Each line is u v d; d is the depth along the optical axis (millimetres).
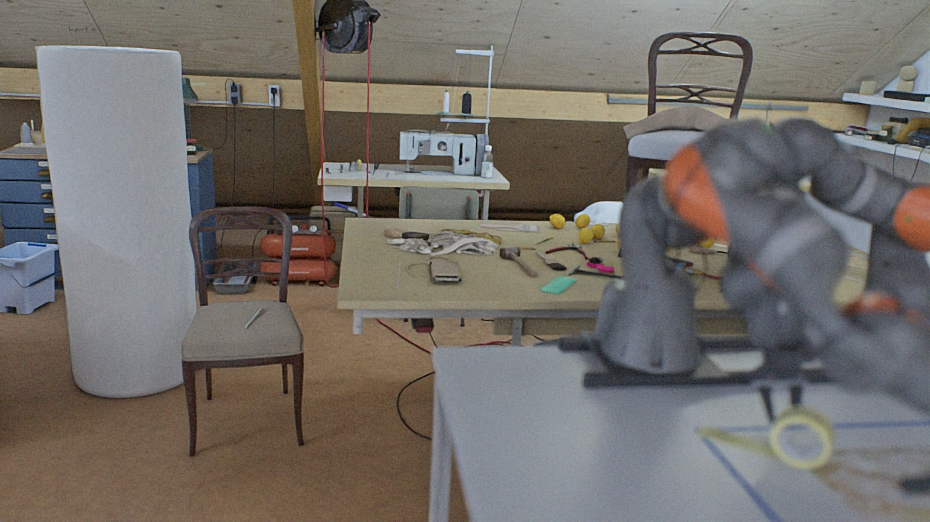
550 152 6022
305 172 6209
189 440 3012
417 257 2830
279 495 2688
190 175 4448
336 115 5362
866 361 1061
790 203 1206
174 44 4513
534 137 5774
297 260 4864
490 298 2424
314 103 4727
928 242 1745
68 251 3159
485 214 4748
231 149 5788
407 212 4138
